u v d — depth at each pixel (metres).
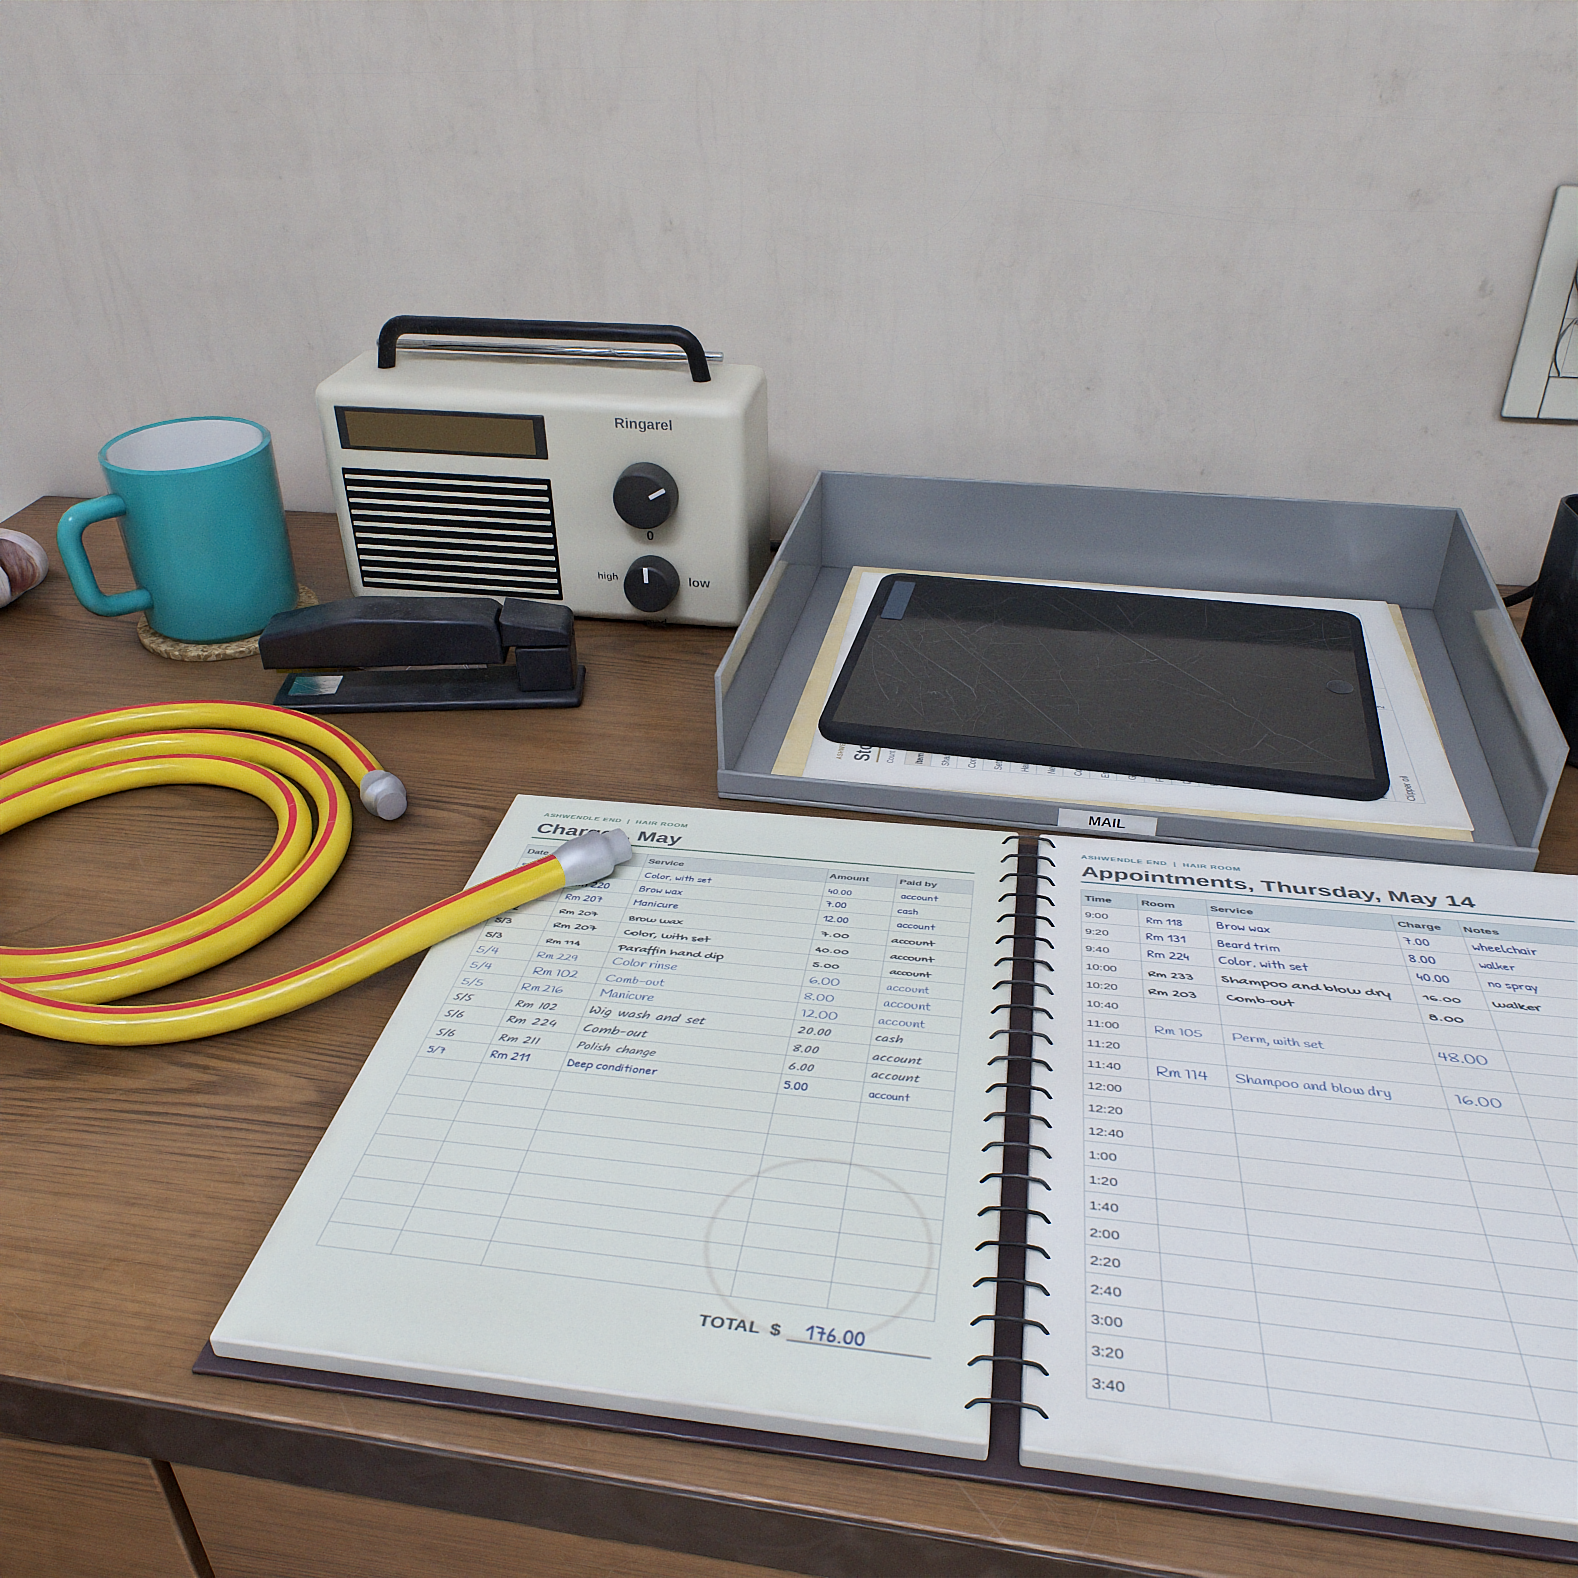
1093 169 0.758
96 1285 0.441
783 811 0.648
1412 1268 0.425
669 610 0.788
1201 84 0.729
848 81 0.757
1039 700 0.691
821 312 0.823
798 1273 0.427
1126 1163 0.460
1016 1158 0.474
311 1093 0.507
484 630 0.707
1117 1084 0.489
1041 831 0.632
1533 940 0.548
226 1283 0.441
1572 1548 0.365
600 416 0.736
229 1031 0.530
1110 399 0.819
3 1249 0.453
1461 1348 0.402
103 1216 0.463
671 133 0.787
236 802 0.661
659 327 0.741
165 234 0.869
